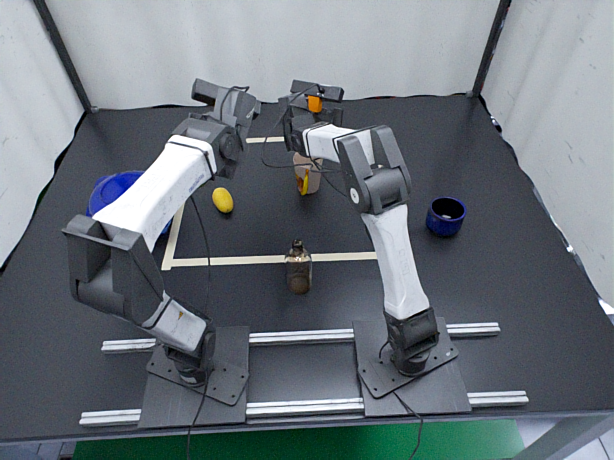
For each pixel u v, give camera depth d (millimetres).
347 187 721
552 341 907
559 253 1062
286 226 1143
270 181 1265
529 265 1039
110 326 955
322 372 872
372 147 728
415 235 1111
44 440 850
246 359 866
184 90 1502
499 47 1410
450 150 1342
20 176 1166
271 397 841
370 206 694
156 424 787
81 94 1476
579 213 1034
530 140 1219
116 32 1353
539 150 1190
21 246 1118
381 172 696
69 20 1320
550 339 910
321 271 1041
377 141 706
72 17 1313
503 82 1372
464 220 1143
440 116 1466
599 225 980
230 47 1398
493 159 1308
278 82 1496
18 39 1176
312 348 907
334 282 1019
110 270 526
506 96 1366
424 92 1555
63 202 1225
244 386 825
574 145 1051
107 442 1345
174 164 572
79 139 1425
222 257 1077
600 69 959
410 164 1302
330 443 1326
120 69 1436
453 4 1330
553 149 1133
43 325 961
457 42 1411
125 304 504
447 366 848
